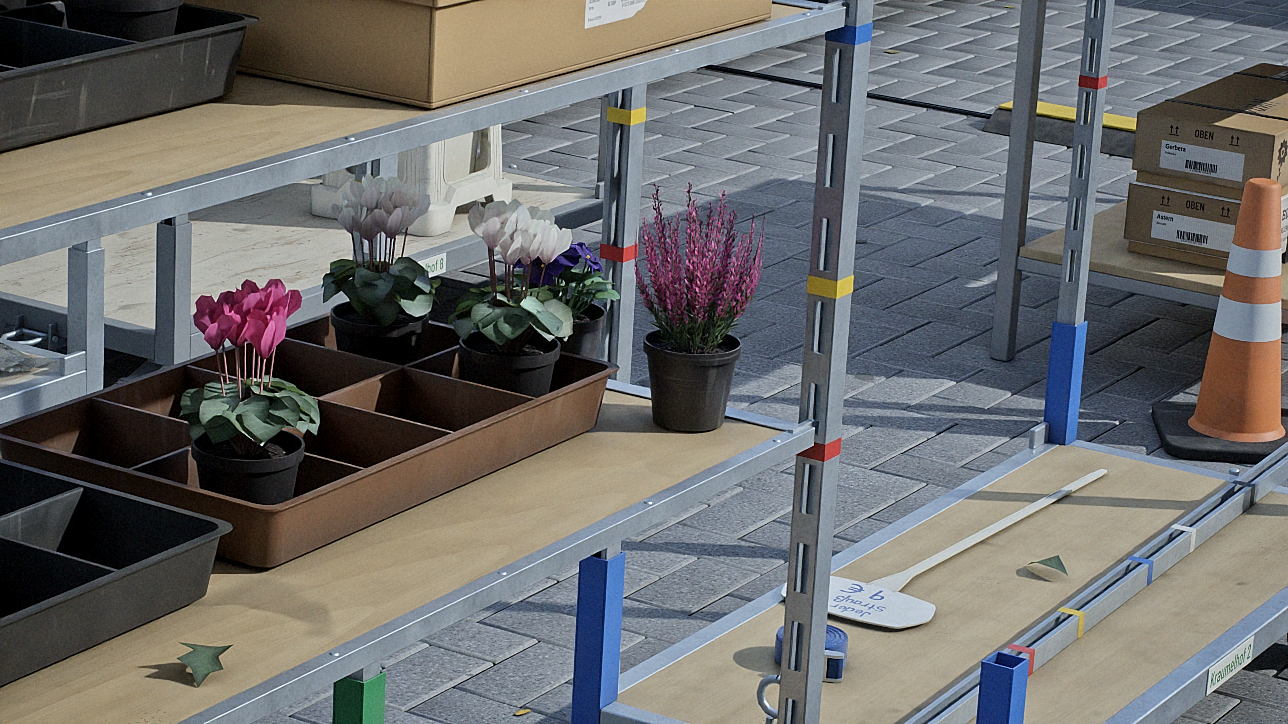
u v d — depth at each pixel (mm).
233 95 2541
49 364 5145
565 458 3013
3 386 5026
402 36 2521
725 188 7341
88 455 2907
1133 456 4998
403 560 2737
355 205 3094
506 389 3029
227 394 2720
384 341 3094
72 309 5115
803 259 6799
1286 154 5982
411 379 3041
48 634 2452
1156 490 4854
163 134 2405
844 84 3051
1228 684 4690
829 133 3071
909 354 6182
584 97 2664
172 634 2554
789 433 3111
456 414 3022
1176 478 4912
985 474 4878
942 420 5803
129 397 2949
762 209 7178
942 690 4071
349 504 2756
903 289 6621
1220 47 9233
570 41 2672
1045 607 4366
